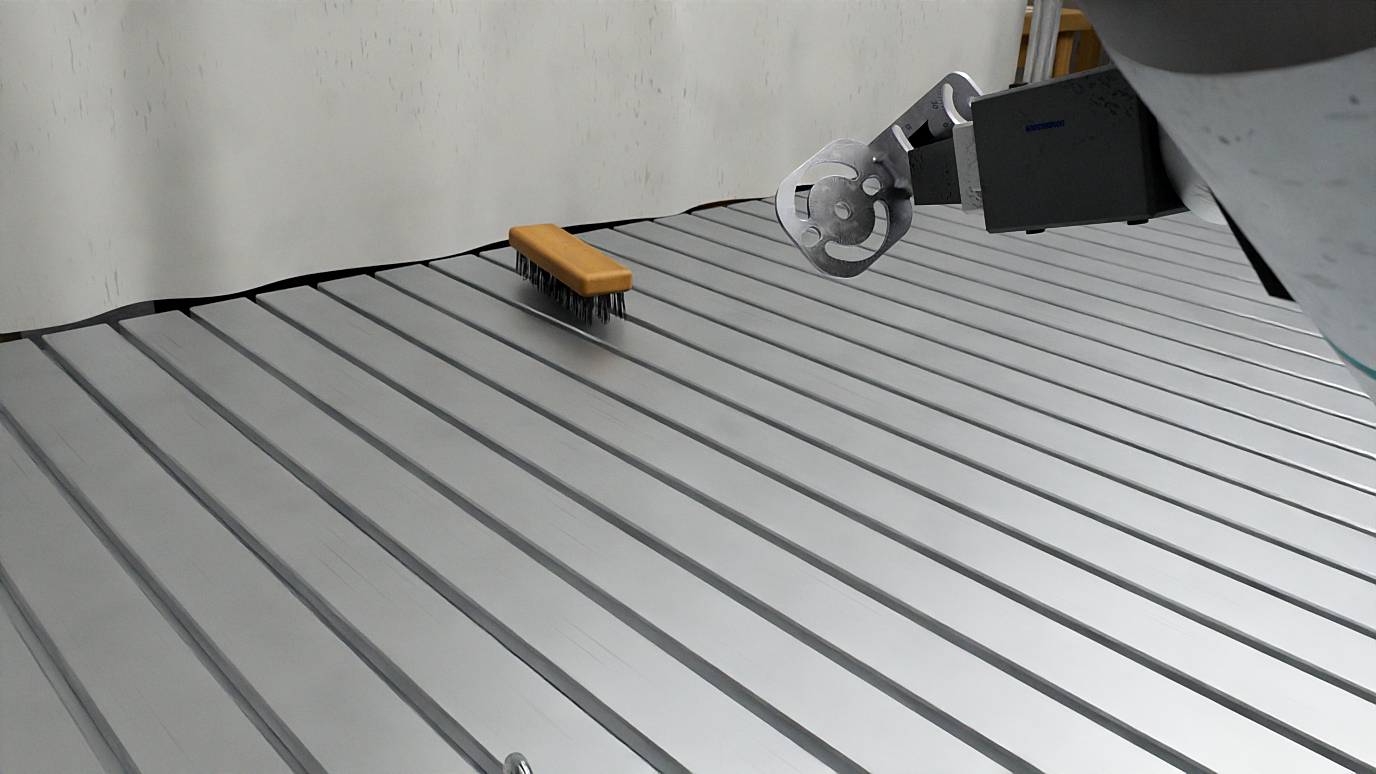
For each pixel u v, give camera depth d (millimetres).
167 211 984
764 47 1365
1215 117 131
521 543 664
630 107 1269
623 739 521
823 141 1497
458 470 734
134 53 932
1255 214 145
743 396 860
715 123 1366
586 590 624
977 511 710
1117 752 510
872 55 1511
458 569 627
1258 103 123
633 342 955
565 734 508
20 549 630
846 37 1462
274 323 965
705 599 609
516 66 1158
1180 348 990
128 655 548
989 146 377
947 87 1630
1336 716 539
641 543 660
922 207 1418
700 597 611
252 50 981
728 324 1008
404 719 513
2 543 635
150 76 942
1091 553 668
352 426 800
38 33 870
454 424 812
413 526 668
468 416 809
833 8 1437
